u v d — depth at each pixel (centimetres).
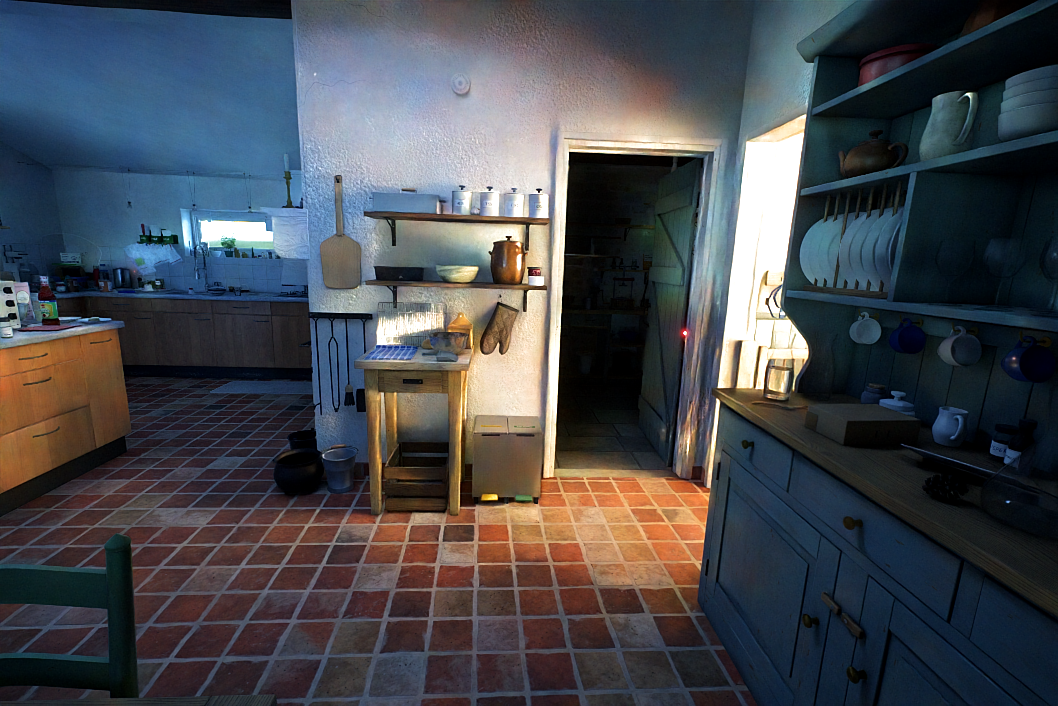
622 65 272.2
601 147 282.3
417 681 163.5
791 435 138.4
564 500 289.6
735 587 174.7
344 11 260.5
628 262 587.4
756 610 160.6
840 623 121.7
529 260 291.4
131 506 267.9
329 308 291.3
